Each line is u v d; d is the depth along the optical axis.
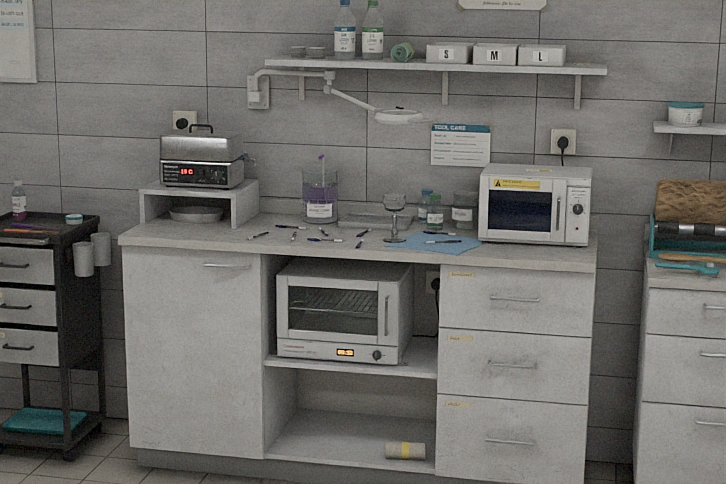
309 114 4.298
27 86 4.494
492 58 3.924
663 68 4.013
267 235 4.036
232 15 4.272
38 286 4.488
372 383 4.472
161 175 4.183
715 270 3.640
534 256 3.786
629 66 4.034
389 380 4.456
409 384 4.443
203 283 4.015
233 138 4.127
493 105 4.157
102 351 4.518
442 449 3.977
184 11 4.304
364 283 3.942
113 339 4.663
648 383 3.746
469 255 3.791
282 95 4.302
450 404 3.935
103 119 4.462
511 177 3.870
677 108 3.910
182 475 4.230
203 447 4.157
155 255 4.028
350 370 4.001
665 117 4.048
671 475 3.799
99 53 4.406
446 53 3.955
